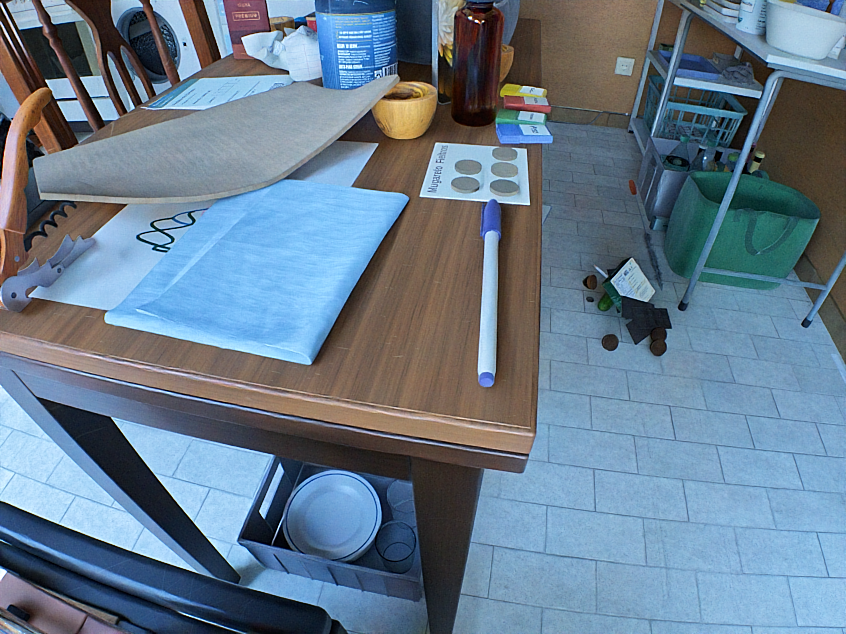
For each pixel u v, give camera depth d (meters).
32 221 0.318
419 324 0.246
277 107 0.462
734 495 0.930
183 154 0.381
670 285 1.438
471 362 0.227
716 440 1.031
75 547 0.264
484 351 0.222
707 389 1.140
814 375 1.168
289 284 0.261
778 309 1.363
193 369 0.221
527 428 0.201
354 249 0.279
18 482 0.913
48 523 0.275
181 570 0.262
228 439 0.325
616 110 2.318
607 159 2.085
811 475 0.953
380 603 0.790
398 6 0.535
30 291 0.263
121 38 0.682
